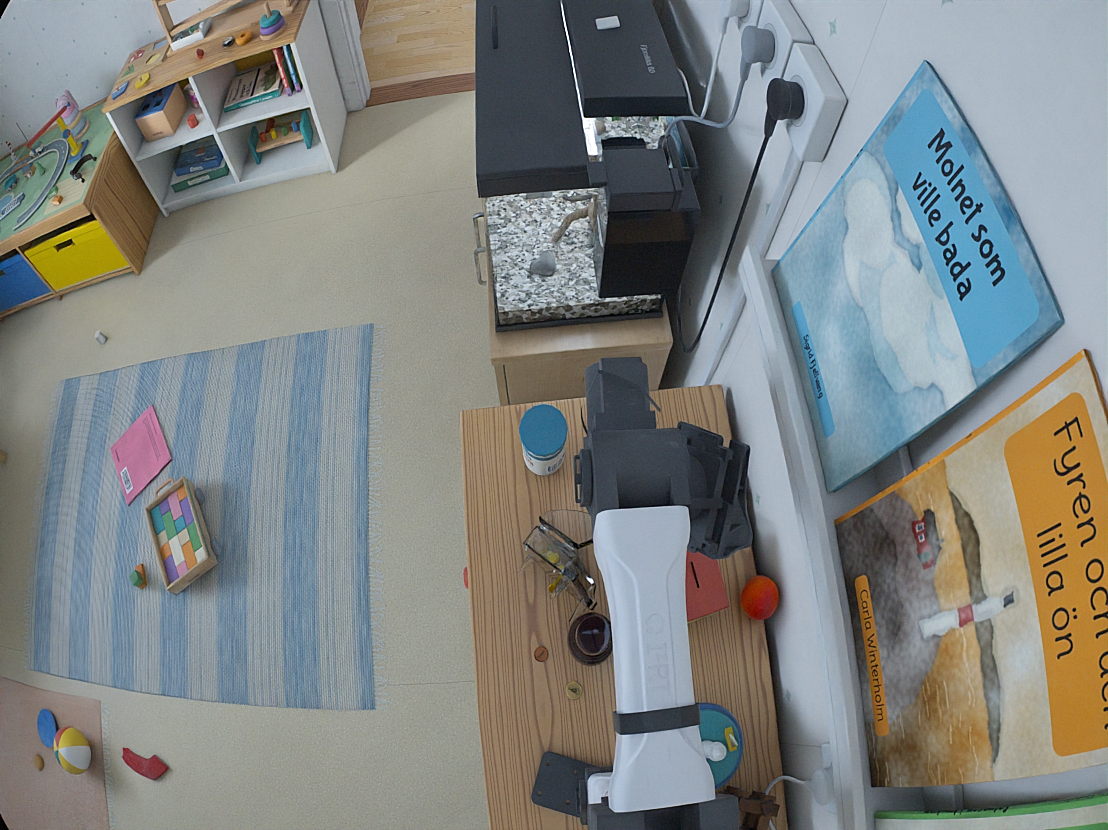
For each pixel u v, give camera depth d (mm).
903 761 368
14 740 1216
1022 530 288
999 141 297
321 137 1958
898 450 463
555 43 843
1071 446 252
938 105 343
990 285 317
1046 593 263
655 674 351
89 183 1549
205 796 1290
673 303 1264
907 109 376
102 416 1714
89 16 1417
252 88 1821
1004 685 286
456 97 2291
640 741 334
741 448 535
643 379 489
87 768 1212
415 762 1393
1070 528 249
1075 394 249
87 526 1558
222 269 1956
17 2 1159
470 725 1439
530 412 822
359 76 2162
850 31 452
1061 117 232
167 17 1487
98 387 1757
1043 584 266
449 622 1540
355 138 2201
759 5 573
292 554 1581
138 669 1404
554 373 1119
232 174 1990
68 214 1523
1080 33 194
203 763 1328
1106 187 208
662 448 419
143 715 1356
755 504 868
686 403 928
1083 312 246
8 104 1512
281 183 2113
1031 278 281
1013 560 293
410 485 1678
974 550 328
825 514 492
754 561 839
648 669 353
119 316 1880
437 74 2355
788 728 745
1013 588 291
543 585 820
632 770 325
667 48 812
